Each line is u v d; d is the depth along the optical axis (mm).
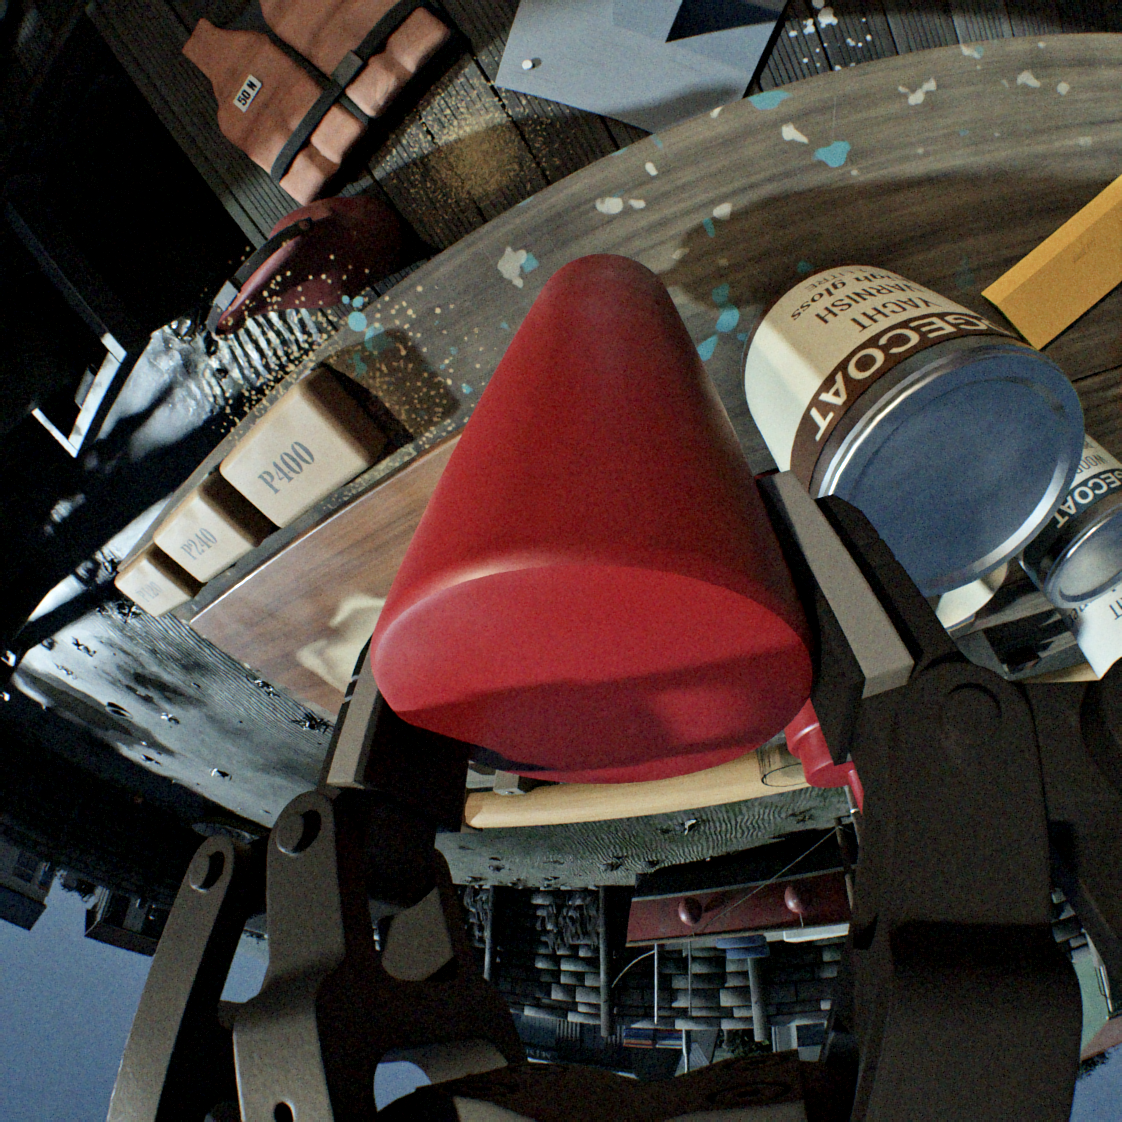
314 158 601
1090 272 151
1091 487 172
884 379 115
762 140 146
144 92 451
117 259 973
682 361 75
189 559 291
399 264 829
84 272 775
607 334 73
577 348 69
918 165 142
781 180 158
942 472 128
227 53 414
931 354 106
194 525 266
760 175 157
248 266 446
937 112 123
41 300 732
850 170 150
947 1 380
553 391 58
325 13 407
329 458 230
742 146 149
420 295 199
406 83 538
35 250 632
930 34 437
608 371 61
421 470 259
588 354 66
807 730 168
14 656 2670
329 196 709
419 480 264
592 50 539
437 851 61
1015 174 133
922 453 124
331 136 575
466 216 768
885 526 146
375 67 496
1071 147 114
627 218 175
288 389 219
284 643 401
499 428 55
